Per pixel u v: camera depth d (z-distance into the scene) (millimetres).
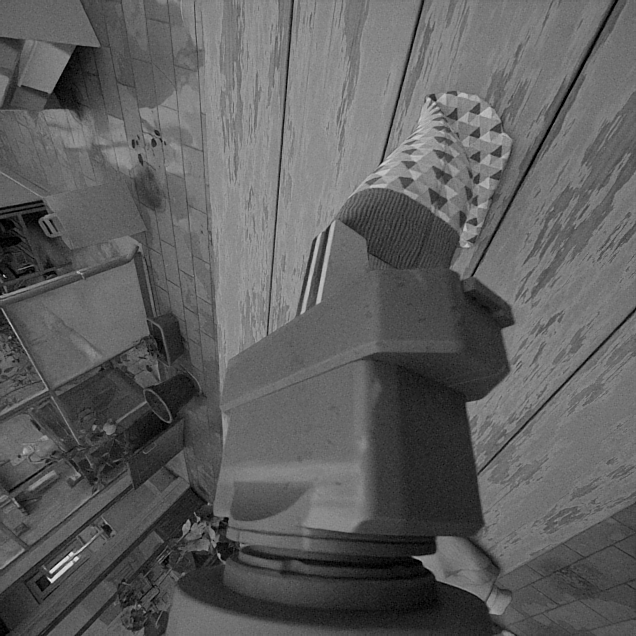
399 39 310
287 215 477
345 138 380
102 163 2010
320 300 131
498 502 513
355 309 92
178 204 1793
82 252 2793
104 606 3396
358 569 81
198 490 4312
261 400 121
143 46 1424
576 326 340
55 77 1617
